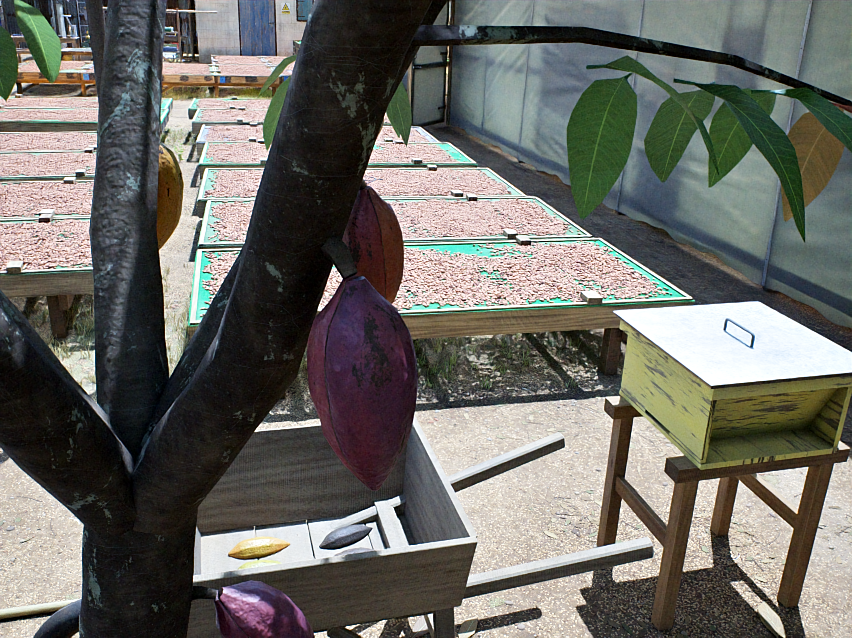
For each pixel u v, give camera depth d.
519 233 5.432
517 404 4.026
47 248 4.761
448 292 4.179
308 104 0.551
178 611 0.980
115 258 0.977
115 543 0.898
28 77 14.375
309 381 0.653
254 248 0.644
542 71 9.331
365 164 0.598
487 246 5.031
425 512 2.285
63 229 5.149
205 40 22.602
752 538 3.066
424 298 4.103
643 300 4.191
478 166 9.914
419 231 5.383
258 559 2.285
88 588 0.927
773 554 2.977
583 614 2.647
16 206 5.654
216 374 0.736
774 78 0.741
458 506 2.066
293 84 0.564
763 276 5.810
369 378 0.611
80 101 10.819
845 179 5.012
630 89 0.714
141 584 0.921
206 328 0.944
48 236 5.019
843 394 2.410
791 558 2.670
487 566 2.855
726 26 6.032
